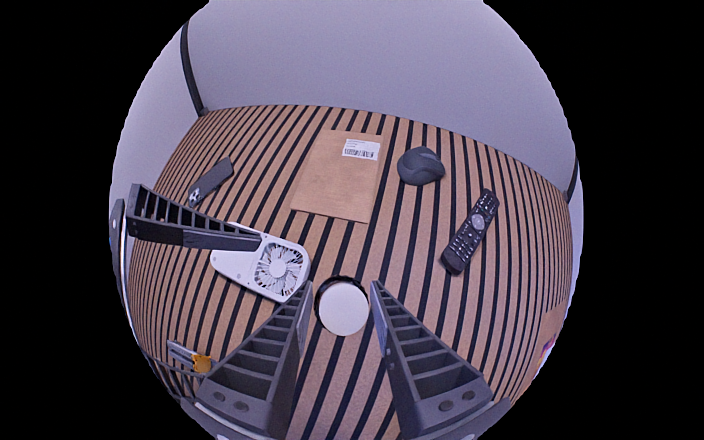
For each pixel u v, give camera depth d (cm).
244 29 38.7
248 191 45.3
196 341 29.3
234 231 12.4
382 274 35.0
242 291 34.7
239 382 5.2
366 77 47.5
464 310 30.4
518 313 27.4
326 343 30.3
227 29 37.4
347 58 44.4
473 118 44.6
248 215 42.3
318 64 47.6
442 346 6.7
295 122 55.6
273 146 51.6
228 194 45.6
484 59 30.0
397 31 34.6
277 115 58.5
